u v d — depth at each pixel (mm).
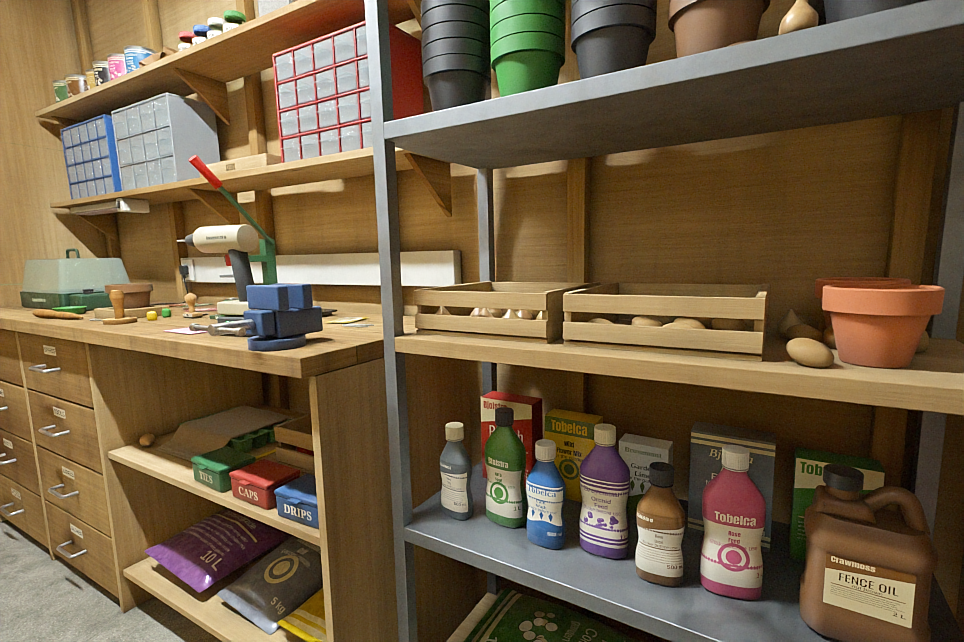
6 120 2066
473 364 1391
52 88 2185
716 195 1012
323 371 911
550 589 833
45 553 1841
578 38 755
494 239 1300
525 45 788
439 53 868
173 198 1902
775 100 717
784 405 999
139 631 1439
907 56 569
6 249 2085
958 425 867
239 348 970
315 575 1364
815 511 704
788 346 648
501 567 882
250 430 1441
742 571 766
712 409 1072
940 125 828
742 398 1038
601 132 875
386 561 1096
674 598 781
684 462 1119
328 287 1663
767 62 576
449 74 875
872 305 596
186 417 1633
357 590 1022
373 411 1032
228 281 1886
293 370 879
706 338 695
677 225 1058
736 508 756
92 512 1540
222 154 1869
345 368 958
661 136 919
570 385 1199
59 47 2200
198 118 1732
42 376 1605
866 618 666
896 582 644
